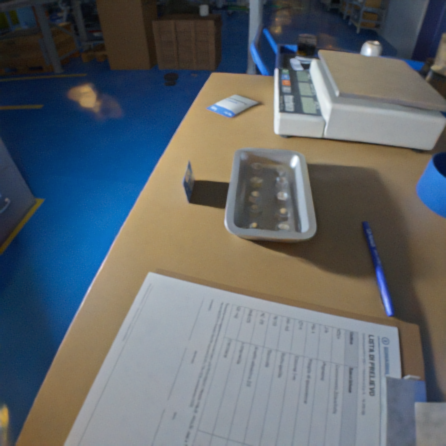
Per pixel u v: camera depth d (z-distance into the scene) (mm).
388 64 596
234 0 8647
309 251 367
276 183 445
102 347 284
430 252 360
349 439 217
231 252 369
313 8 7605
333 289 328
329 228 394
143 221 410
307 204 386
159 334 291
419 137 495
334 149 534
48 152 2207
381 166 497
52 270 1411
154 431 227
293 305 312
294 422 231
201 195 446
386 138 511
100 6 3017
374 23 5097
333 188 454
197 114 640
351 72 540
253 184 447
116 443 219
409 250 364
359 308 310
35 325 1200
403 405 225
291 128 532
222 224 403
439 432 198
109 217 1673
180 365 269
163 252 370
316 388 250
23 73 3829
